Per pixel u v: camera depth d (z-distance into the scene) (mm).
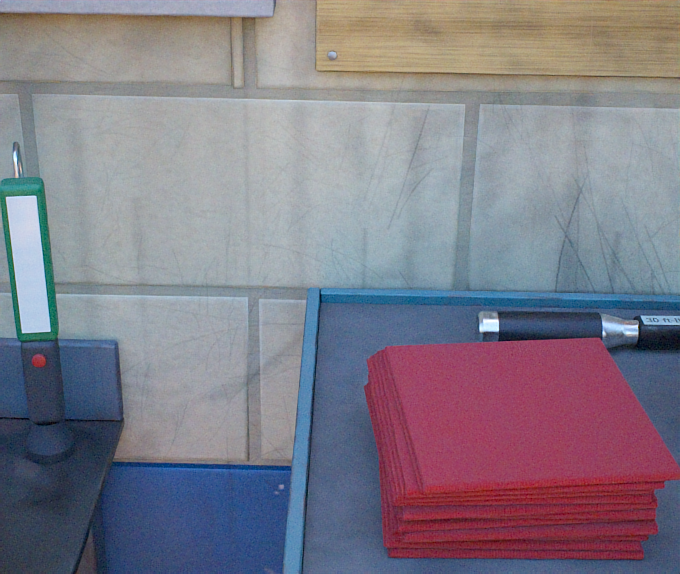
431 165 1097
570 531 772
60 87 1075
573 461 766
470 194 1111
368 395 909
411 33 1026
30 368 1104
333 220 1125
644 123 1075
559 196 1109
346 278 1152
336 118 1079
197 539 1300
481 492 750
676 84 1057
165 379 1209
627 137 1082
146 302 1170
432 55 1034
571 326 1010
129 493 1274
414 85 1064
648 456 772
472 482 745
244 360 1197
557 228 1124
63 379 1189
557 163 1094
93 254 1147
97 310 1175
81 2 1007
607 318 1017
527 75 1057
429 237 1130
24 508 1083
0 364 1183
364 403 950
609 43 1025
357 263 1145
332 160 1097
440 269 1146
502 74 1041
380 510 828
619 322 1017
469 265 1143
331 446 896
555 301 1098
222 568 1318
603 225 1121
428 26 1022
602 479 751
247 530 1293
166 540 1302
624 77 1056
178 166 1104
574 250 1133
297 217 1124
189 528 1294
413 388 843
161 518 1288
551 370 867
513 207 1115
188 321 1178
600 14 1014
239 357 1195
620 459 769
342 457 884
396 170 1100
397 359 879
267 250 1141
